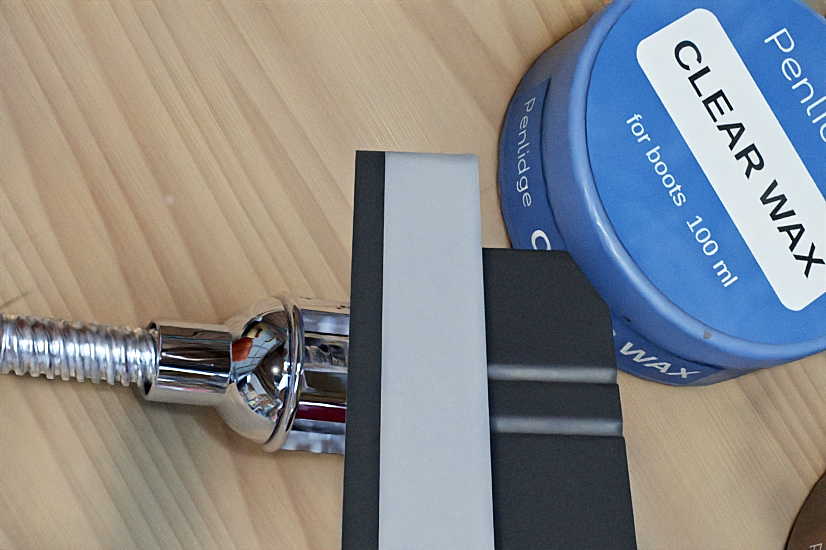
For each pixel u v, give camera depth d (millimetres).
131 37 486
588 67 495
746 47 517
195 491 466
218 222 484
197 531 464
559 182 493
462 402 107
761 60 518
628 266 487
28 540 447
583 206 487
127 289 471
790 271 506
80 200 471
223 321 479
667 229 493
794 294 505
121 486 459
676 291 490
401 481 102
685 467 525
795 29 525
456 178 122
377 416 106
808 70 524
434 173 122
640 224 490
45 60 475
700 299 493
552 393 114
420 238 117
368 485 102
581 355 117
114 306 468
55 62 476
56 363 444
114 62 482
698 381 524
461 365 109
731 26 516
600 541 106
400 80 515
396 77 515
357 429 105
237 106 494
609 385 115
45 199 467
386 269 115
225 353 451
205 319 477
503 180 516
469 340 111
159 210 479
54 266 464
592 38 498
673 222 494
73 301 464
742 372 521
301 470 479
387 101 512
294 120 499
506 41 531
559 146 493
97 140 476
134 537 458
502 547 105
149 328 458
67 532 451
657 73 503
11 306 458
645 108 499
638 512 516
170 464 465
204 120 489
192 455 468
